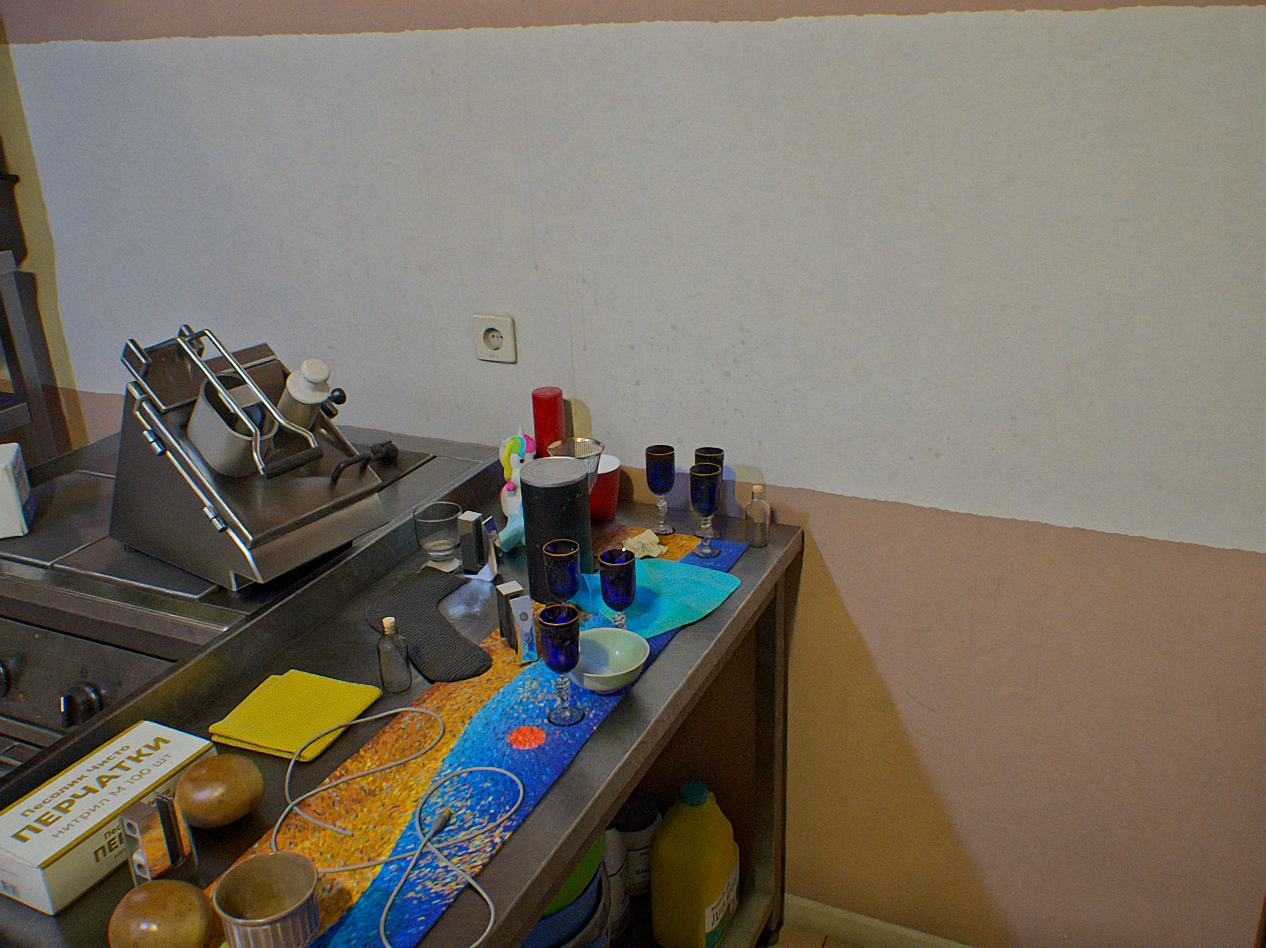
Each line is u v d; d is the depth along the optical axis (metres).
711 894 2.023
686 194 1.860
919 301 1.763
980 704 1.967
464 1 1.903
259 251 2.280
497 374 2.145
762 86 1.747
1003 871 2.069
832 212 1.771
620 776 1.380
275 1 2.057
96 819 1.218
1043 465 1.774
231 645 1.554
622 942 2.109
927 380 1.803
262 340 2.362
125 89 2.276
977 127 1.639
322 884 1.198
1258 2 1.448
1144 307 1.632
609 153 1.891
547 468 1.706
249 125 2.180
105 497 2.019
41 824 1.214
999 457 1.798
